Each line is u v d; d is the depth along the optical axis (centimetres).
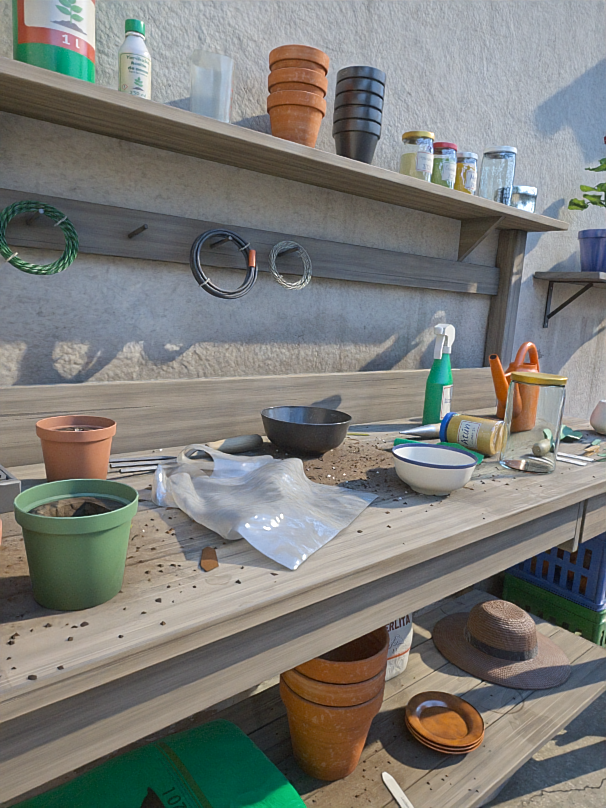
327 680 98.9
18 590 52.3
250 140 92.4
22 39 75.0
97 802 87.3
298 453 103.8
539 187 181.9
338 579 59.9
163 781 91.4
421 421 144.1
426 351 159.6
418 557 68.6
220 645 54.9
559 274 181.9
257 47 109.9
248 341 120.5
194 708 54.2
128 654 45.3
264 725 119.4
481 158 160.4
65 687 42.3
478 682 137.5
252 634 57.4
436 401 133.6
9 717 40.0
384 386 140.5
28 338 92.7
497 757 114.6
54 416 90.9
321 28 118.6
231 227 109.8
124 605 51.1
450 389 135.8
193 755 96.9
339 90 113.4
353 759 106.5
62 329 95.8
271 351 124.9
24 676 41.0
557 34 173.3
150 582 55.5
